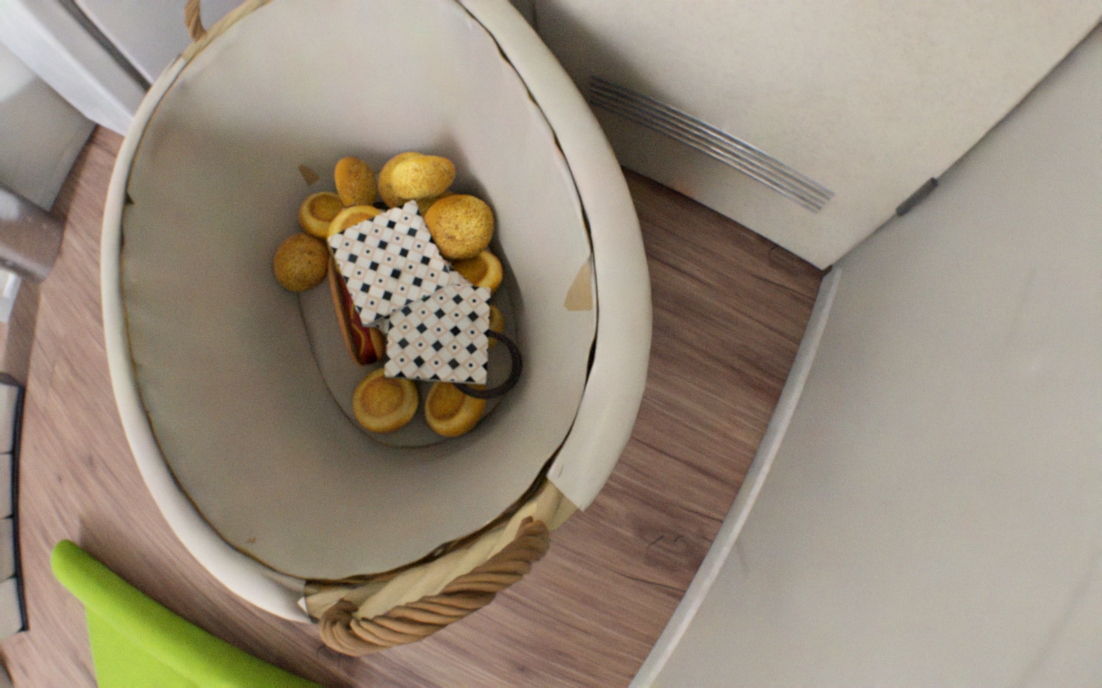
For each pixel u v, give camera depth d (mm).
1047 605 113
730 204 610
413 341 523
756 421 611
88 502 597
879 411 363
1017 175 238
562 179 374
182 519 292
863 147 390
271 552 320
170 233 422
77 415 624
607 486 602
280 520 372
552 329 478
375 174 658
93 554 581
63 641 541
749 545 497
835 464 401
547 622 575
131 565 581
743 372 621
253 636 568
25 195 609
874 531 290
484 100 455
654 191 661
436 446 594
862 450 364
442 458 571
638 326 310
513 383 544
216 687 467
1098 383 129
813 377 551
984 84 235
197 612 571
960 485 220
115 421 622
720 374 621
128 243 354
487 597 228
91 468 608
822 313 588
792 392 577
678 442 609
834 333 540
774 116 425
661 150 578
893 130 346
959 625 163
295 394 551
